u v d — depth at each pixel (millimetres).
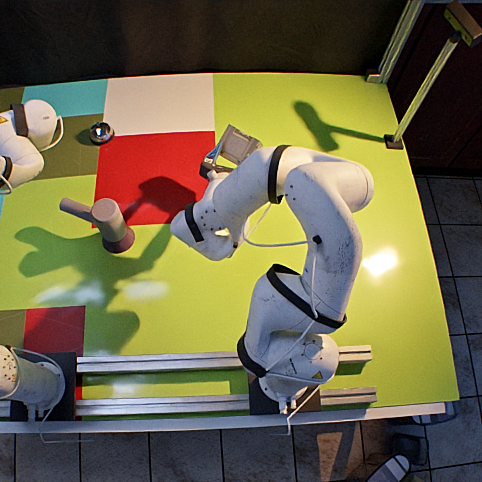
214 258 855
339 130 1225
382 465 1490
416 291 1086
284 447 1765
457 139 1815
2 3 989
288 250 1106
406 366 1030
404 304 1075
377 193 1165
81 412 941
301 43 1184
